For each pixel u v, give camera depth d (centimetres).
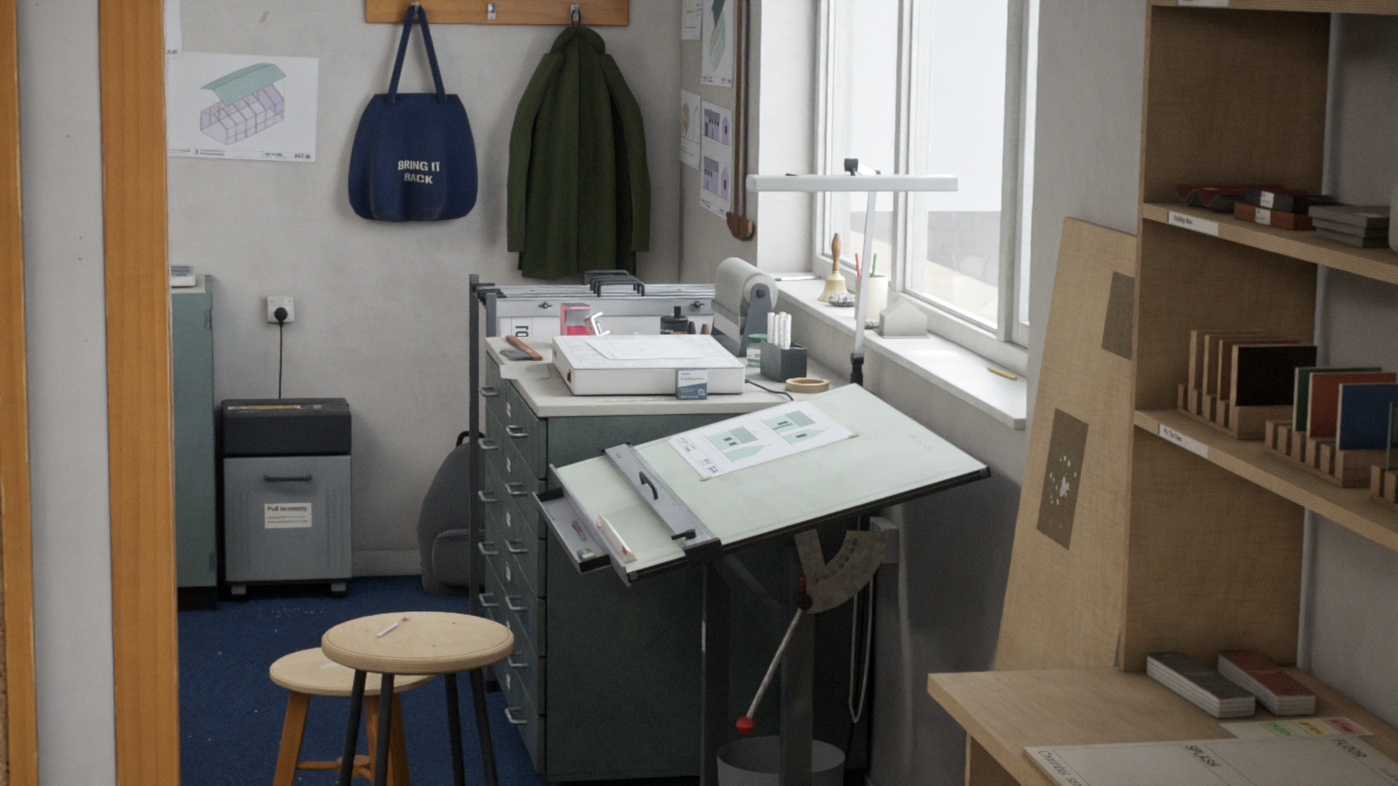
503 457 590.6
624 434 532.2
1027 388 446.6
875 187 484.8
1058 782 282.5
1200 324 324.8
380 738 434.8
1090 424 399.1
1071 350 410.8
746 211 673.0
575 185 745.5
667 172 764.3
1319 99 322.9
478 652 433.9
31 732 186.7
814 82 656.0
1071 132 421.9
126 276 184.2
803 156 658.5
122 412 185.6
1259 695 316.7
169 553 187.9
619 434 532.0
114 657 188.5
